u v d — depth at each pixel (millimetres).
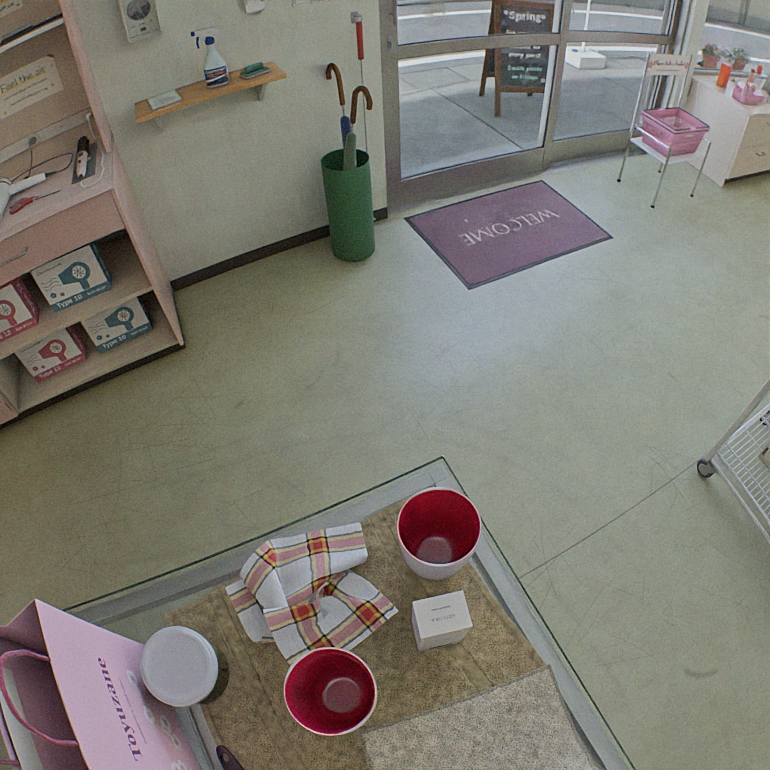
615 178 2742
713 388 1802
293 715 371
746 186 2807
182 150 1745
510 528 1514
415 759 419
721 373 1846
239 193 2014
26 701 304
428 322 2038
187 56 1474
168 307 1809
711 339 1959
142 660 420
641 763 1032
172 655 426
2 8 960
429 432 1732
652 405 1766
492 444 1696
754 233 2463
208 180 1899
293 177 2079
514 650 491
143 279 1685
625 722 1118
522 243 2331
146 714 385
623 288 2148
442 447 1696
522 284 2164
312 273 2239
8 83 1168
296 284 2198
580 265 2242
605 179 2729
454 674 478
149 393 1861
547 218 2458
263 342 1999
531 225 2420
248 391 1855
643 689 1172
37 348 1679
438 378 1869
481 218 2455
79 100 1371
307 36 1619
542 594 1381
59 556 1445
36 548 1456
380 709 457
